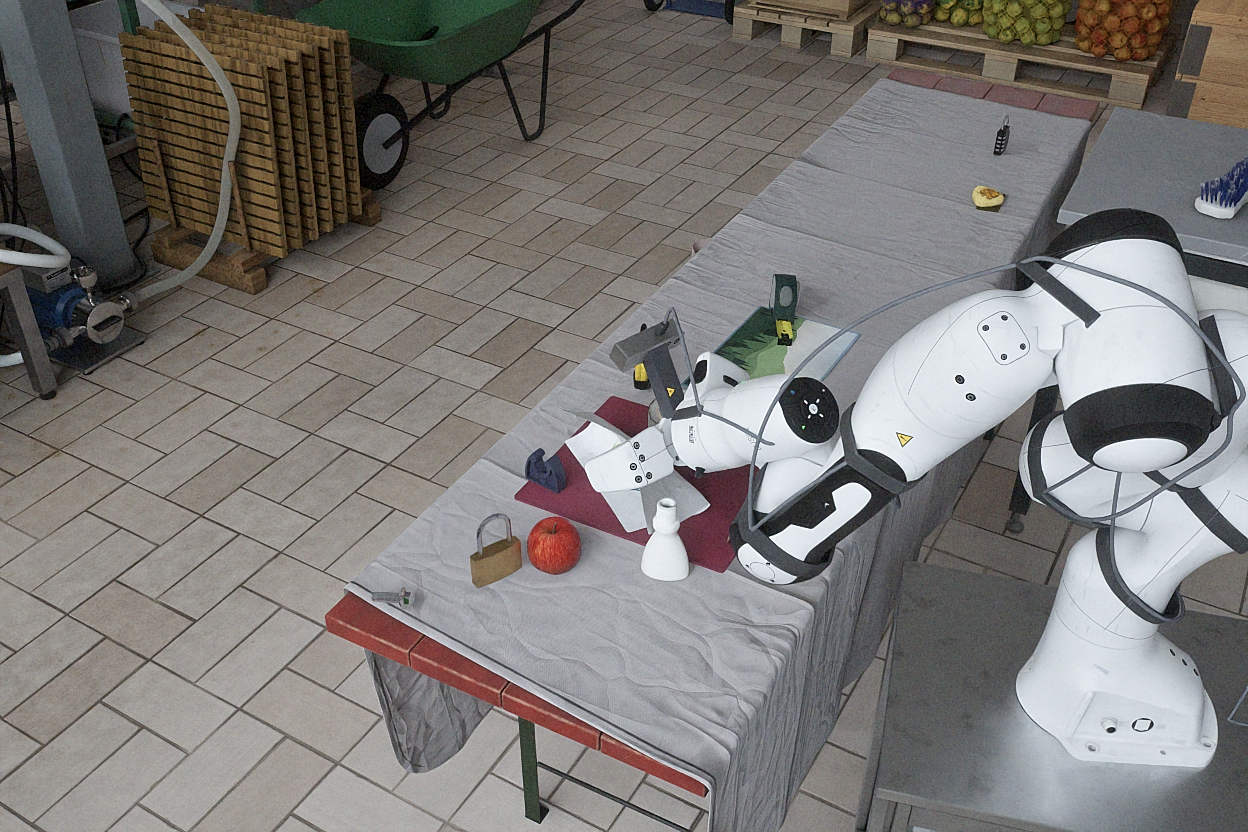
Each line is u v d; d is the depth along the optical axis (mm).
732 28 5746
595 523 1522
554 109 4860
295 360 3287
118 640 2414
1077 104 2764
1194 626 1501
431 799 2096
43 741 2202
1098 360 901
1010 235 2194
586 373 1813
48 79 3239
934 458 1043
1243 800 1285
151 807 2082
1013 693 1412
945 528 2696
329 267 3737
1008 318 937
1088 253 939
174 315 3492
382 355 3308
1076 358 918
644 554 1430
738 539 1200
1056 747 1346
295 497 2793
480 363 3272
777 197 2336
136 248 3819
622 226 3970
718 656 1337
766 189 2363
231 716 2253
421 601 1410
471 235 3917
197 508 2760
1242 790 1296
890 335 1909
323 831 2044
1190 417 874
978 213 2279
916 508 1908
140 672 2343
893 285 2046
